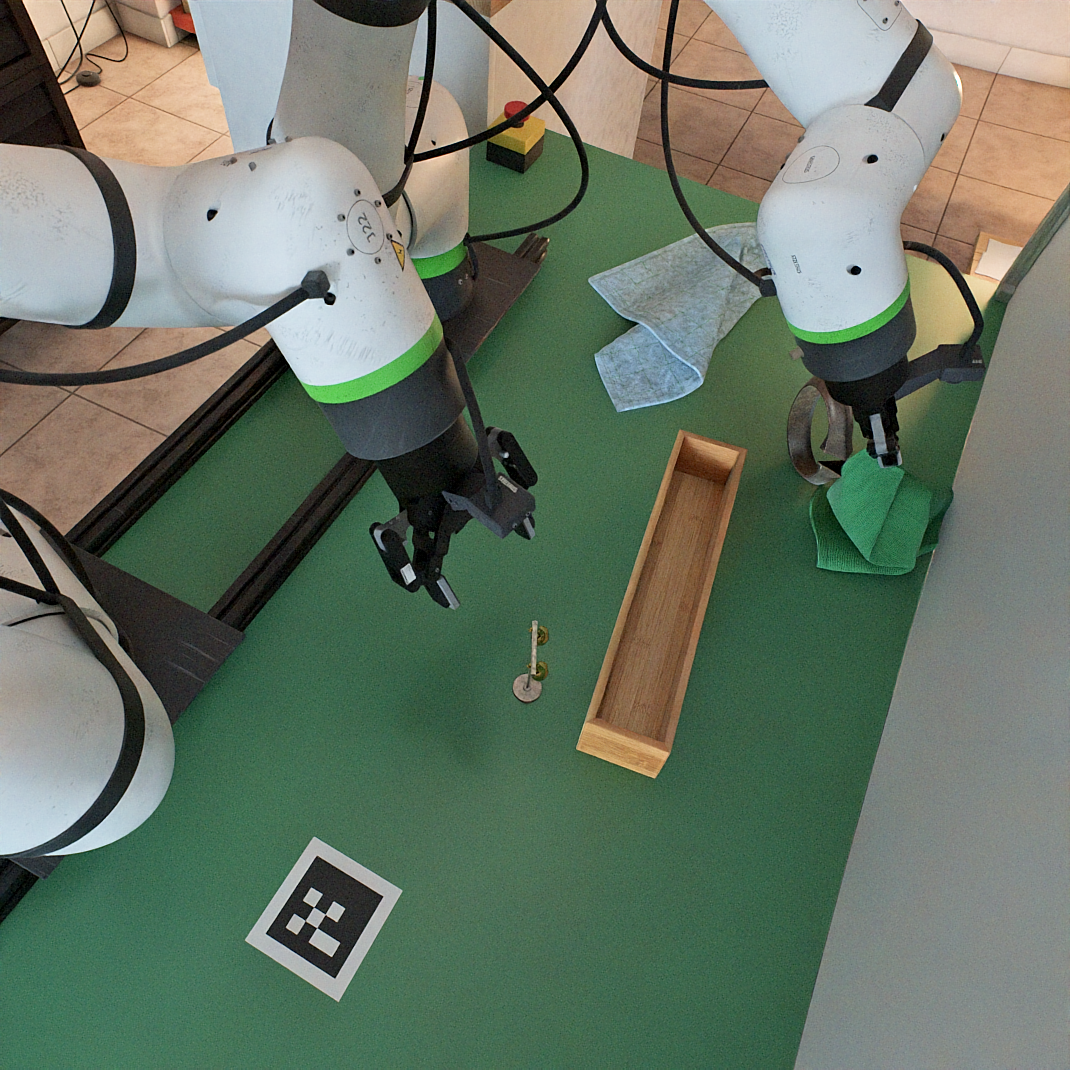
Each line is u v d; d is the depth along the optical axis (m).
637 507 0.999
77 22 2.731
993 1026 0.453
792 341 1.176
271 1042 0.682
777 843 0.793
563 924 0.742
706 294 1.169
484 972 0.718
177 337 2.129
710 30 3.169
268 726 0.822
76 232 0.501
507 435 0.673
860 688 0.887
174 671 0.809
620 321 1.178
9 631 0.486
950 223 2.601
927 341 1.193
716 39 3.135
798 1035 0.709
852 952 0.679
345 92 0.689
